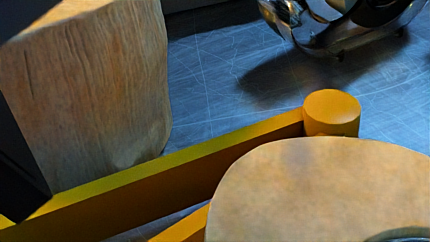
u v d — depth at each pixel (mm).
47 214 241
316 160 190
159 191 261
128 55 269
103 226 257
